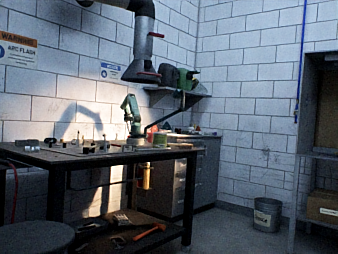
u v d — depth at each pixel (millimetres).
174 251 2448
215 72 3827
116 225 2410
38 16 2293
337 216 2440
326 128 2918
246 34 3576
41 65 2339
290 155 3240
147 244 2093
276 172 3329
